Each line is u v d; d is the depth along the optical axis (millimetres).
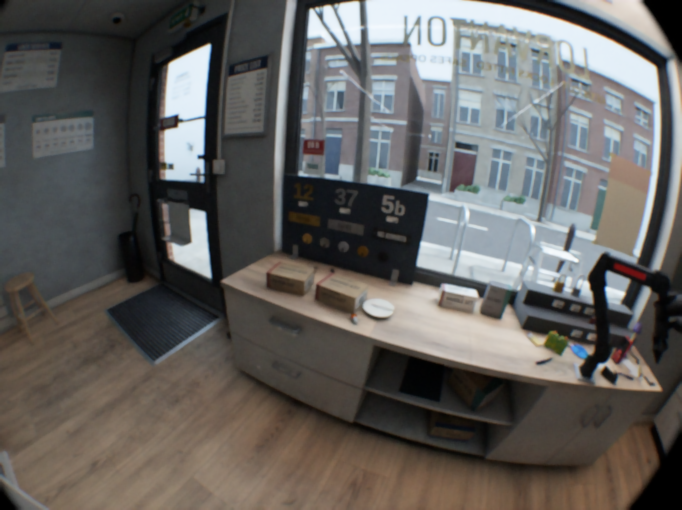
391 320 878
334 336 874
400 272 1135
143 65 1526
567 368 557
